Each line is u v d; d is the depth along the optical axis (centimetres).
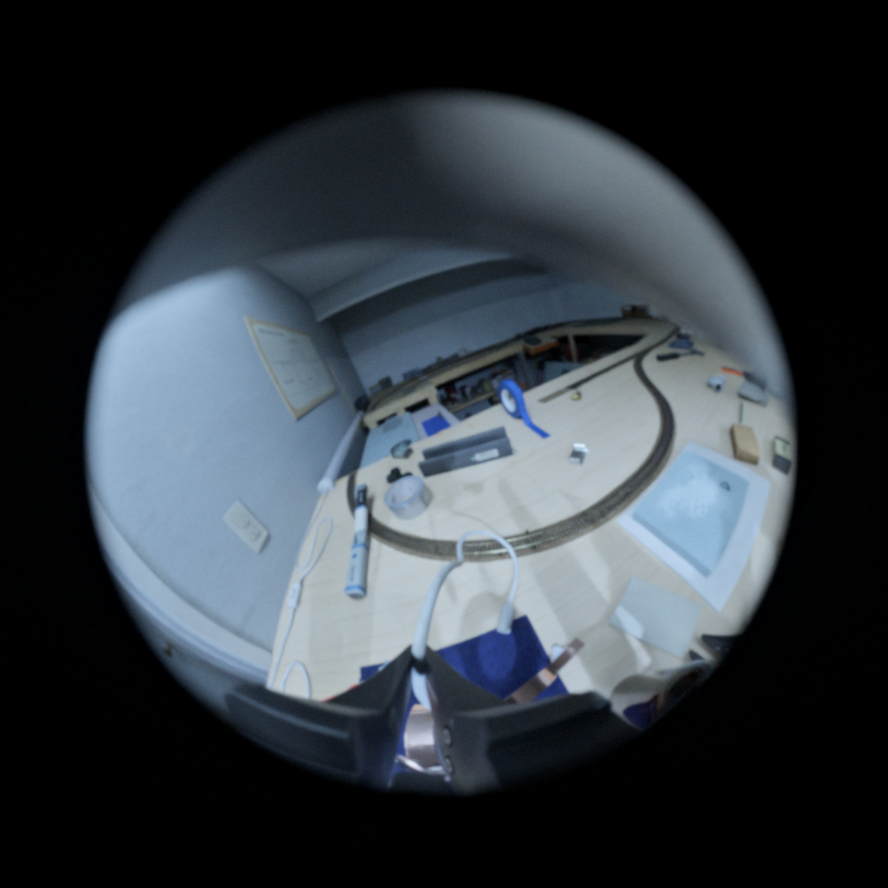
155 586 8.8
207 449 31.1
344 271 136.6
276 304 85.5
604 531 25.6
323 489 72.6
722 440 22.0
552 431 53.5
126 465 10.6
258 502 41.8
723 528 12.1
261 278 71.5
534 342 202.5
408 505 44.0
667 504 20.8
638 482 28.4
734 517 11.5
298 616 29.3
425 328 257.8
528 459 48.0
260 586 29.9
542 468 43.5
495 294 259.2
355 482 70.9
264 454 51.2
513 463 49.0
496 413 76.7
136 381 13.5
